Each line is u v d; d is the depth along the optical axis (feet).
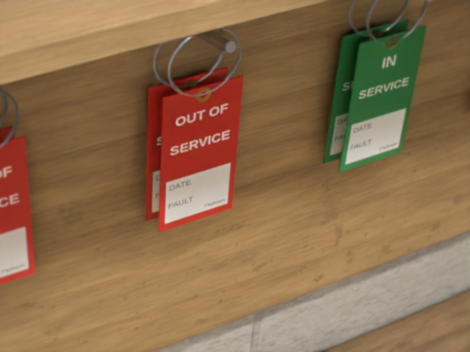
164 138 2.555
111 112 2.592
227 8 1.768
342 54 2.789
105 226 2.814
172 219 2.737
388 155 3.021
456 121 3.298
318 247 3.331
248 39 2.670
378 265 3.557
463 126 3.332
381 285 3.766
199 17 1.750
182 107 2.524
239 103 2.608
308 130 2.983
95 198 2.736
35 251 2.742
